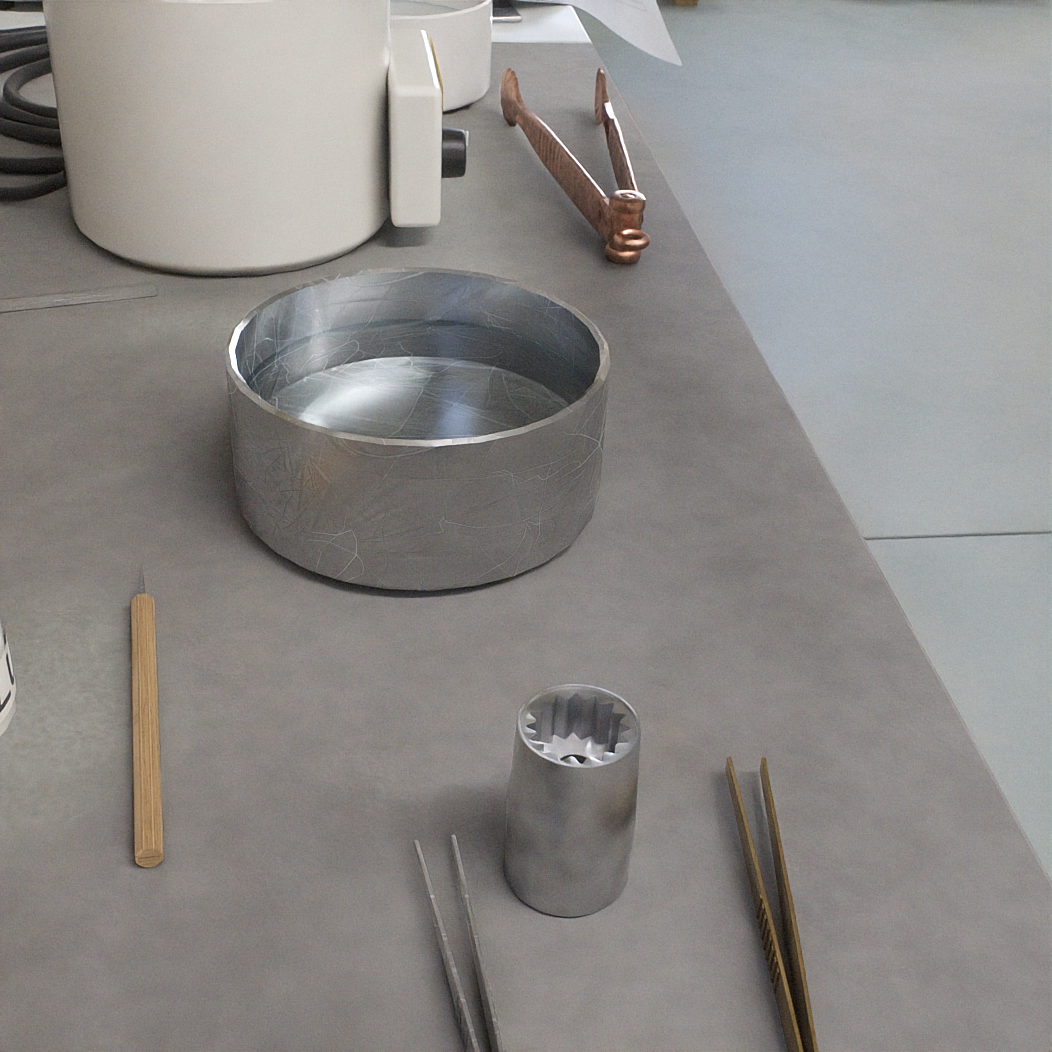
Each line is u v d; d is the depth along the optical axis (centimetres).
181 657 41.1
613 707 33.2
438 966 32.7
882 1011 32.3
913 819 37.2
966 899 35.1
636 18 112.1
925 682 41.8
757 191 321.4
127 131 58.3
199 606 43.0
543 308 49.4
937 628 192.7
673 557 46.4
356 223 63.4
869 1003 32.4
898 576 202.1
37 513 46.6
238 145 58.3
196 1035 30.9
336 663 41.2
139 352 55.9
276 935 33.2
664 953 33.3
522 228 67.9
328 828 36.0
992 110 378.0
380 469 41.1
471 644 42.2
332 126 59.9
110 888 34.0
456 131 64.2
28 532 45.7
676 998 32.3
